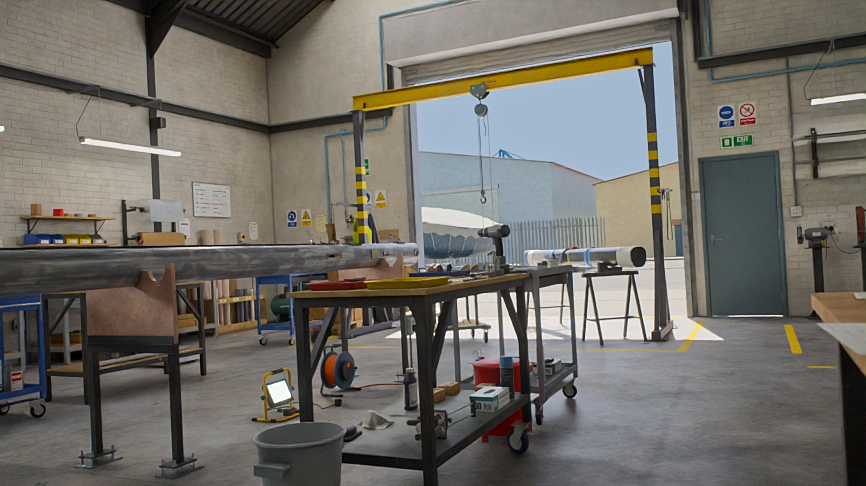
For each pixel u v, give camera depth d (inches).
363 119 365.04
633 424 153.22
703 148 360.31
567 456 132.31
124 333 140.22
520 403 130.27
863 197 330.14
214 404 198.74
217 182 430.54
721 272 357.04
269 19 452.37
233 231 441.30
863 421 43.04
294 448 88.45
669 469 121.73
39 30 327.43
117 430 172.72
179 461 134.13
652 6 351.08
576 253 307.96
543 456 133.09
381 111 438.14
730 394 177.80
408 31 410.22
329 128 458.58
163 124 383.25
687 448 133.48
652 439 140.80
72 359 317.74
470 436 107.60
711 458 126.64
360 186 364.00
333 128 457.25
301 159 468.29
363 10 446.97
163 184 391.09
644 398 178.26
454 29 397.61
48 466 143.68
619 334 307.07
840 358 43.57
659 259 295.49
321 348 108.23
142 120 380.03
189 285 247.37
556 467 126.03
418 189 437.17
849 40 329.51
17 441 166.63
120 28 369.97
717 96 357.30
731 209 354.85
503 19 384.97
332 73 457.33
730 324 322.46
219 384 231.48
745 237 352.14
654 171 300.81
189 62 414.43
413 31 408.81
